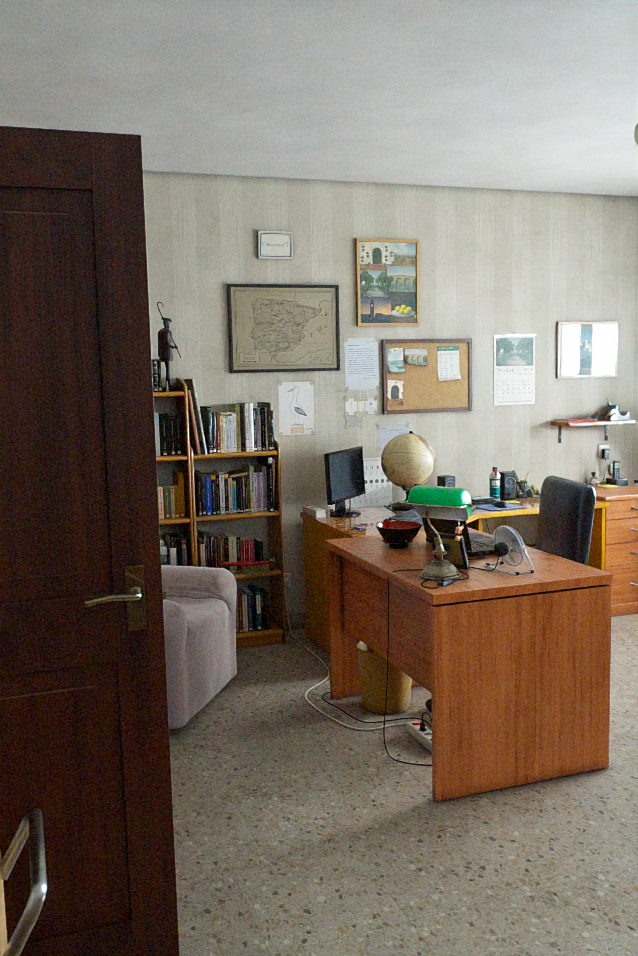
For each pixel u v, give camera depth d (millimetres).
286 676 4383
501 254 5403
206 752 3518
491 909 2448
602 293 5673
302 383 5067
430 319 5292
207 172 4717
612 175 5034
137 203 1906
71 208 1872
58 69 3102
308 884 2590
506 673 3094
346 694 4072
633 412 5853
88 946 2048
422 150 4361
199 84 3297
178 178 4714
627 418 5631
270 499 4813
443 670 3008
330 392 5130
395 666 3491
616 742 3518
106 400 1929
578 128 4030
